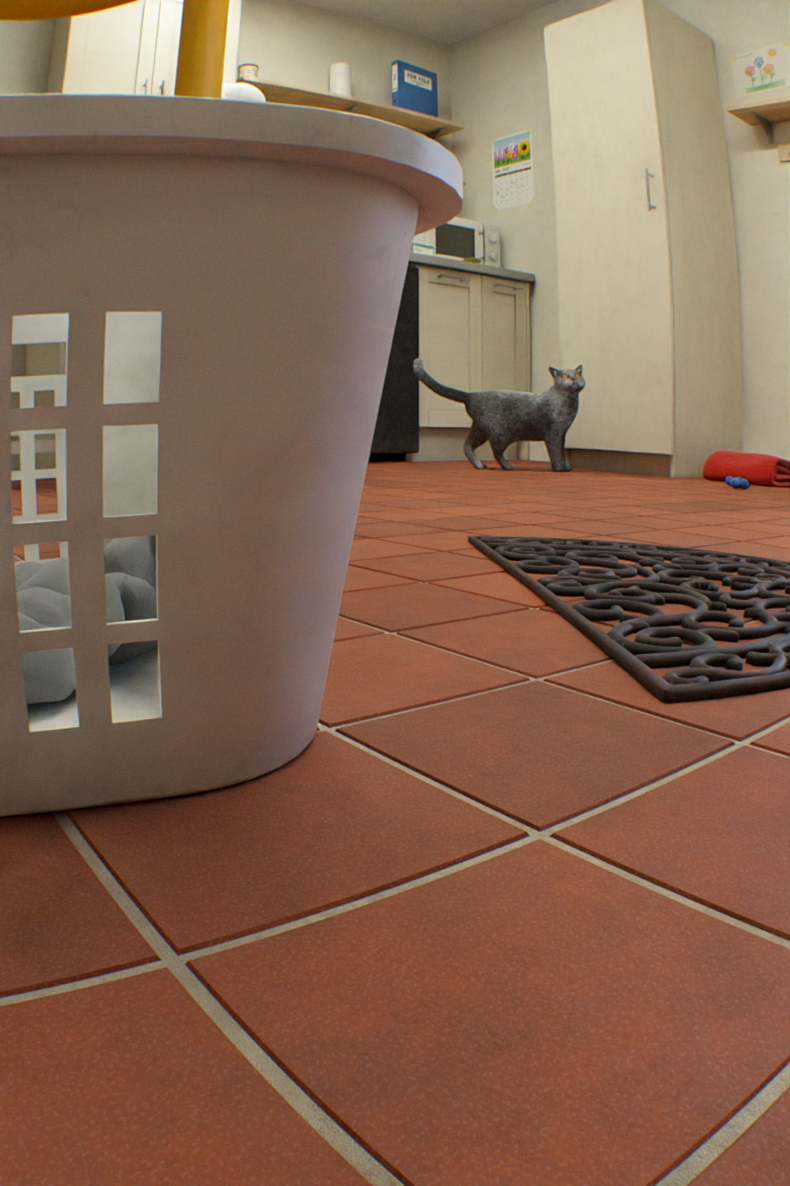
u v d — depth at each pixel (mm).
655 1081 179
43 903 262
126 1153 154
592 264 3052
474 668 558
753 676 507
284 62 3627
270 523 337
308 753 411
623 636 632
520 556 996
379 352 360
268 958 241
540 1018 211
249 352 309
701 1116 162
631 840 315
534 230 3930
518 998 221
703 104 2827
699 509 1722
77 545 304
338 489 362
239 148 270
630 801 351
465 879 291
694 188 2825
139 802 349
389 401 3574
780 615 679
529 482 2443
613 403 3078
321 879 291
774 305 2952
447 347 3768
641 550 1041
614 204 2910
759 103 2579
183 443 310
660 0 2999
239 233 293
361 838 323
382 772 388
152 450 771
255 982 229
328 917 266
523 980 230
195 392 306
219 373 307
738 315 3072
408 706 483
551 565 937
